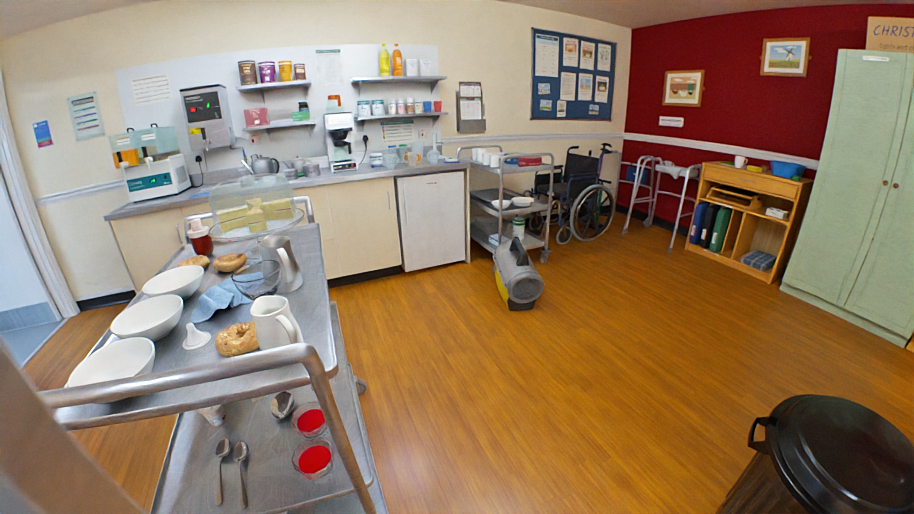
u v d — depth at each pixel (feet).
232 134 7.253
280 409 2.572
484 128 9.862
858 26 4.634
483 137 10.168
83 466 0.192
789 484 1.709
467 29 8.756
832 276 5.660
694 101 9.470
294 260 2.362
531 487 3.484
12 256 5.387
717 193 9.039
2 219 5.039
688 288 7.519
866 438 1.671
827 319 5.659
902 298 4.221
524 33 9.438
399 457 3.940
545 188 10.566
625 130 12.459
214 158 7.444
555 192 10.058
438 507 3.309
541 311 7.013
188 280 2.424
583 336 6.132
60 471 0.165
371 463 3.181
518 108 10.334
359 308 7.352
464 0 8.393
